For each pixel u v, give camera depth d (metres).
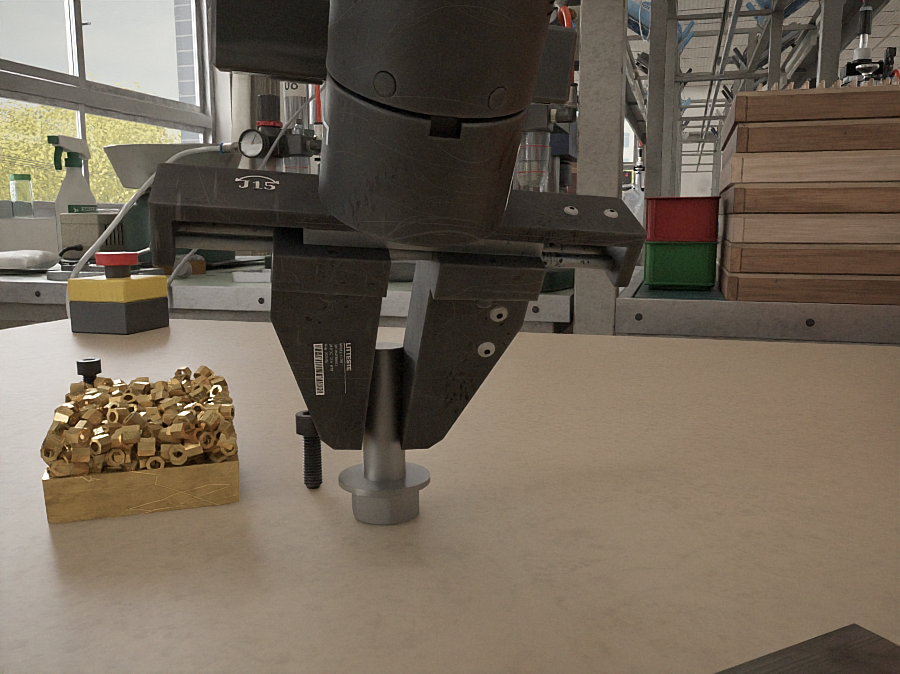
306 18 0.252
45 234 2.785
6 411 0.459
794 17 7.833
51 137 1.531
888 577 0.245
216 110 3.904
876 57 9.751
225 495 0.308
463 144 0.201
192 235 0.226
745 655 0.201
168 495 0.300
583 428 0.420
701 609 0.225
